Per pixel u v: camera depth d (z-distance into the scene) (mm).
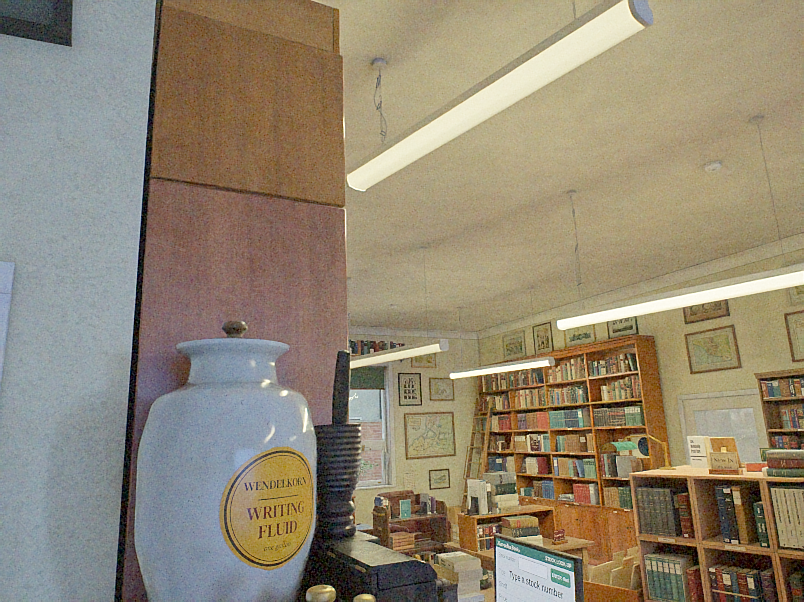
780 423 5773
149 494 719
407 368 9915
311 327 1082
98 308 934
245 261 1052
